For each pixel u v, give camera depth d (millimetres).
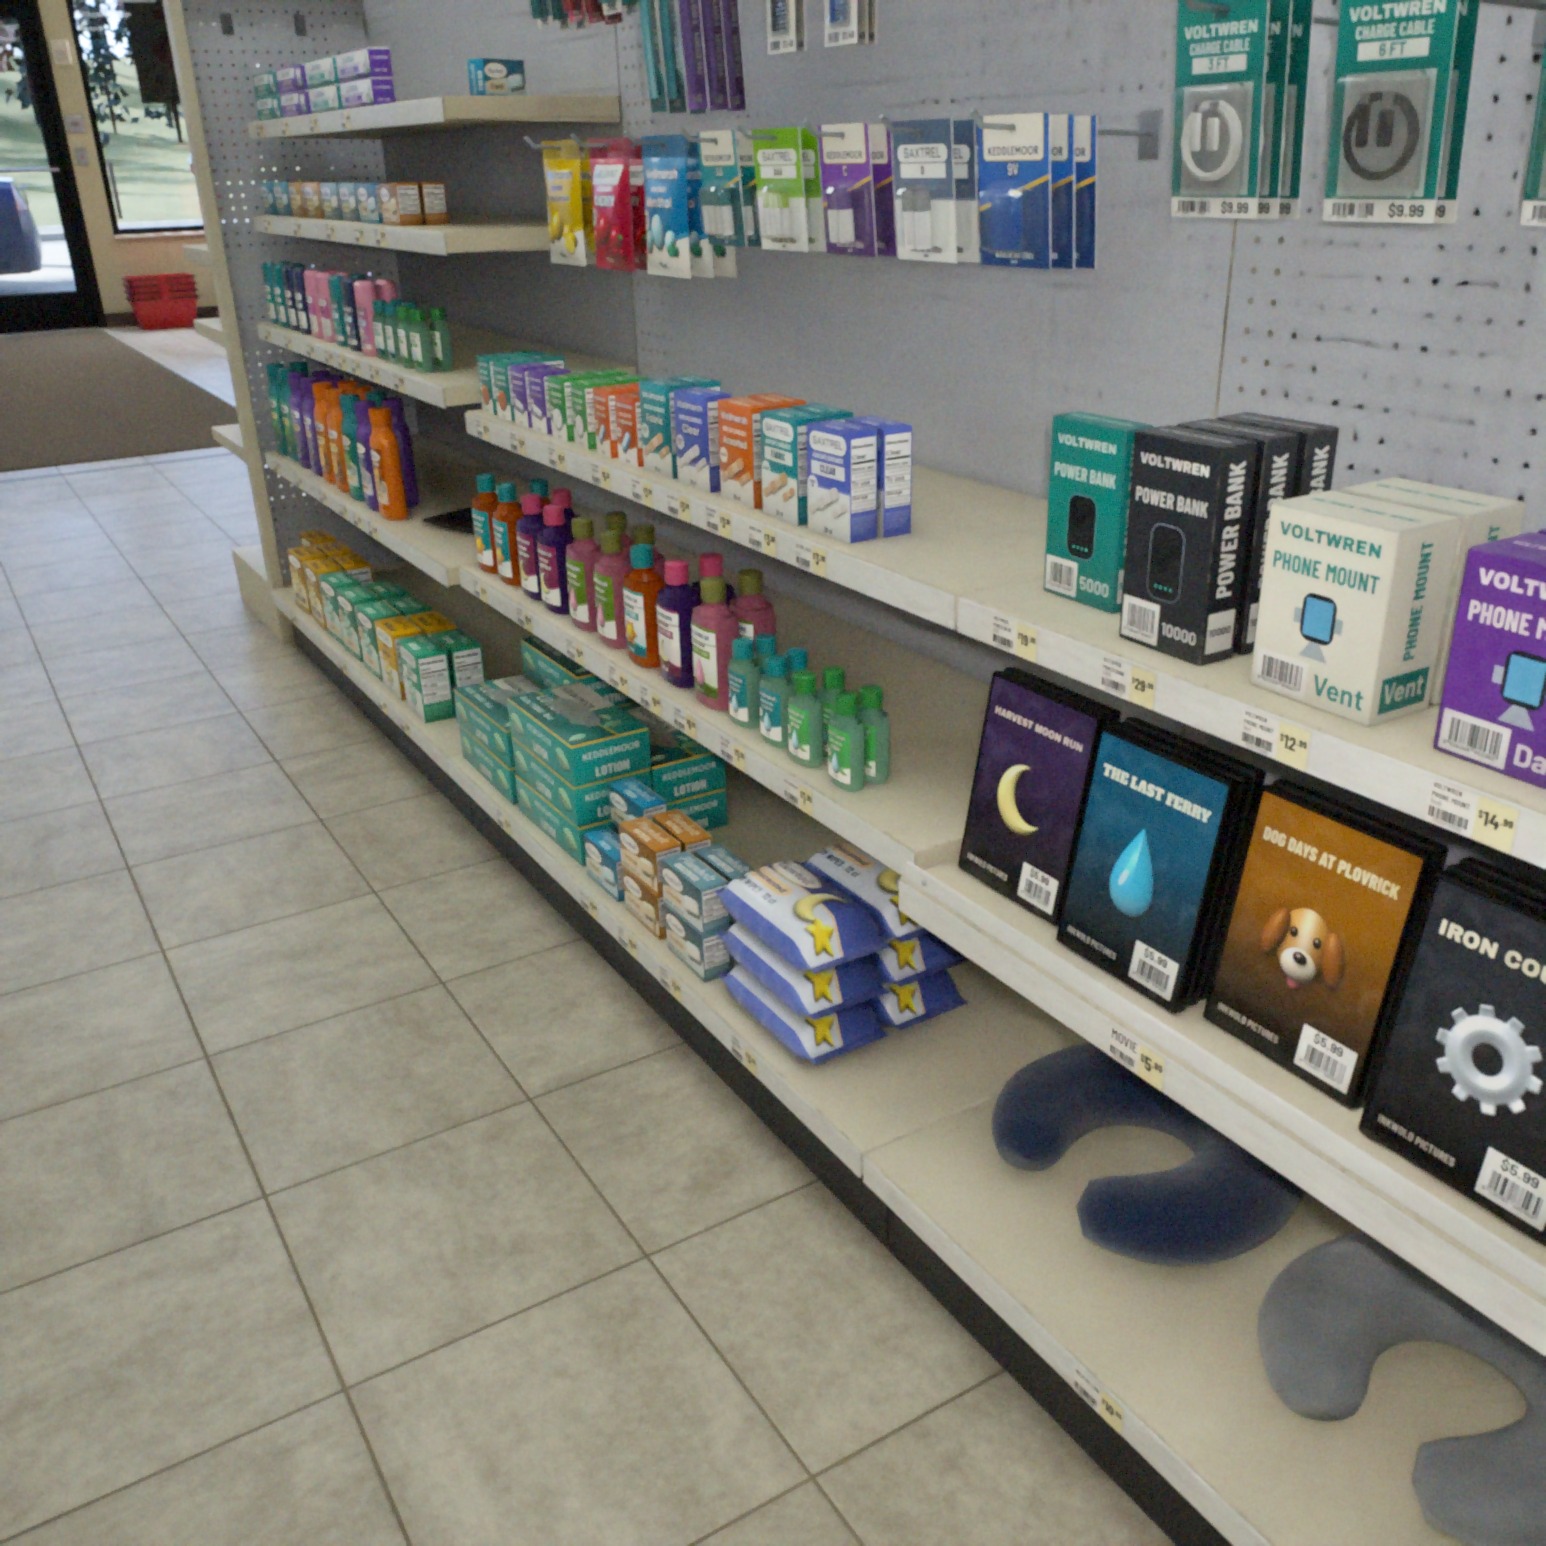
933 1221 1307
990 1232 1288
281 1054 1818
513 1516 1191
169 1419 1293
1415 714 933
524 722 2035
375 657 2693
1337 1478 1043
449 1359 1348
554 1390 1311
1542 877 1133
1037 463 1529
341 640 2913
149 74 9984
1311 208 1237
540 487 2111
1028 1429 1257
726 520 1531
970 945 1213
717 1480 1217
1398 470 1158
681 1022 1811
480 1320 1392
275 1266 1469
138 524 4564
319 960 2031
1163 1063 1031
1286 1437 1077
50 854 2371
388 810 2495
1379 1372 1131
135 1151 1647
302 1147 1645
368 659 2743
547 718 1993
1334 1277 1123
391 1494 1214
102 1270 1471
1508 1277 821
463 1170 1599
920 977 1537
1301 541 927
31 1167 1626
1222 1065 987
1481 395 1082
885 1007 1561
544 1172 1592
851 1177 1497
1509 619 815
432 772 2575
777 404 1504
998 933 1181
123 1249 1498
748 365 1997
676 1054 1794
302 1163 1619
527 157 2470
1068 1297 1213
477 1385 1319
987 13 1436
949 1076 1505
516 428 2021
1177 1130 1359
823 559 1380
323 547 3152
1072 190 1214
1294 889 987
